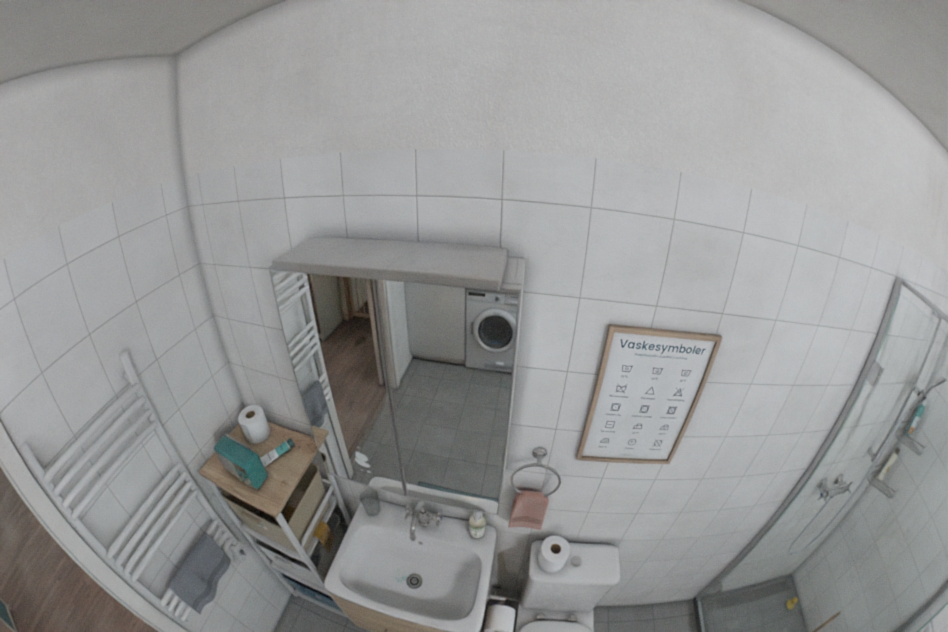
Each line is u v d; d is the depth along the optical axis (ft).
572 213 2.340
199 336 3.362
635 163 2.100
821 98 1.440
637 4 1.641
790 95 1.546
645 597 4.572
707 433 2.860
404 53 2.088
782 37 1.378
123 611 2.897
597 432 3.060
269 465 3.469
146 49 1.763
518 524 3.679
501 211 2.439
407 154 2.395
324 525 4.006
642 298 2.476
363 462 3.124
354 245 2.511
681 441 2.956
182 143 2.694
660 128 1.961
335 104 2.321
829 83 1.354
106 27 1.020
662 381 2.703
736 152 1.868
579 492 3.497
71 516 1.193
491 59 2.015
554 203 2.339
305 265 2.208
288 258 2.291
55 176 1.284
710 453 2.956
